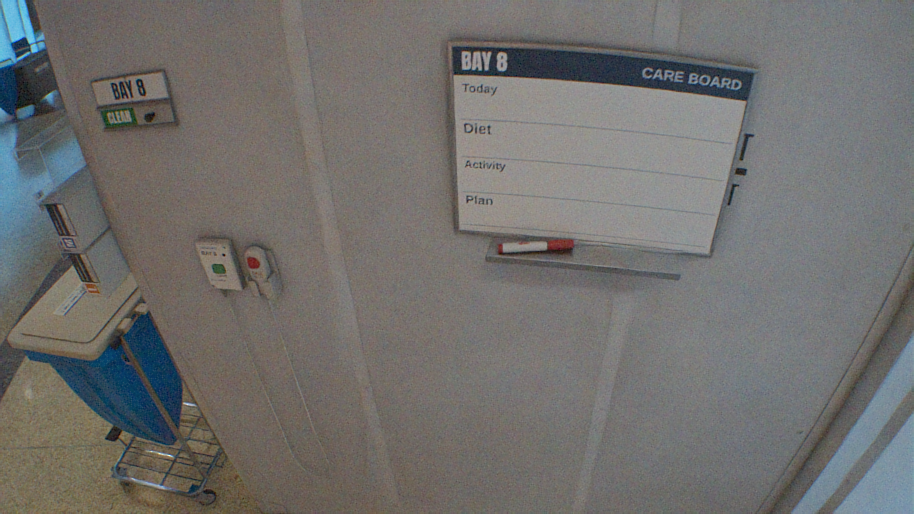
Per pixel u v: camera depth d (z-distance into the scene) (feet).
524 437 4.753
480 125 2.877
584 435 4.621
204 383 4.918
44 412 7.657
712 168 2.845
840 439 3.921
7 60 24.297
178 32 2.656
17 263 10.942
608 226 3.201
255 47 2.706
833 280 3.234
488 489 5.421
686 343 3.781
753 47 2.391
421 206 3.324
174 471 7.018
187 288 4.078
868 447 3.510
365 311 3.987
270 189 3.359
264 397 4.916
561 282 3.577
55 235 11.789
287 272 3.828
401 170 3.168
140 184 3.430
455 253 3.536
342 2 2.507
